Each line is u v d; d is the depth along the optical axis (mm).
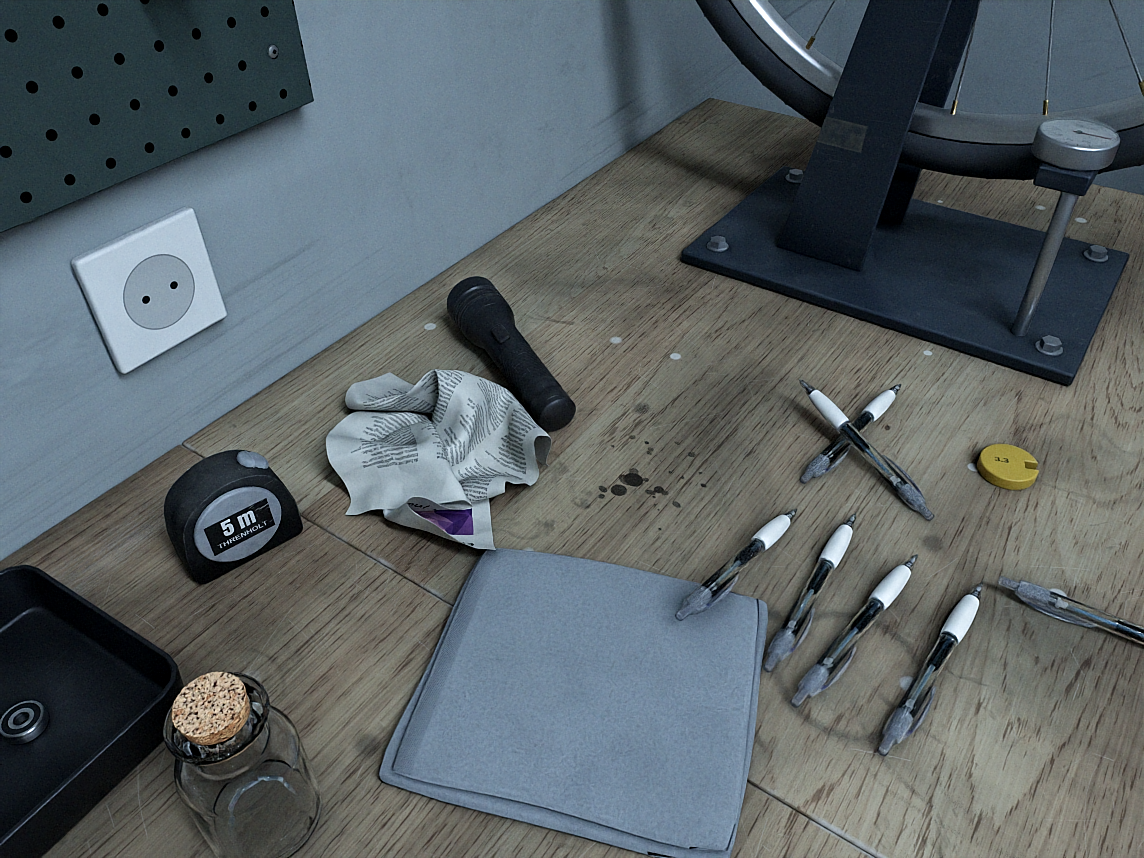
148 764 459
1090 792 440
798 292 774
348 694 489
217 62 542
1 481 551
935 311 741
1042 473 611
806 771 451
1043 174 632
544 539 572
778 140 1036
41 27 455
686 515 586
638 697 471
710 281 805
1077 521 577
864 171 737
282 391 693
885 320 740
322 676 498
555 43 845
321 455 636
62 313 544
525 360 665
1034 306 693
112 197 543
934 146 732
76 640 515
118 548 572
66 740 467
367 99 680
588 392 686
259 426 662
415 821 435
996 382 687
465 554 564
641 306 776
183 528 517
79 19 468
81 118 488
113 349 568
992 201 913
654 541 570
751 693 478
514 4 778
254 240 642
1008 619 519
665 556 560
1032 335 713
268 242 653
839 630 515
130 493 610
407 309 778
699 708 465
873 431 647
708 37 1087
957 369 701
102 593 545
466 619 511
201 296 607
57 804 415
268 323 681
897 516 583
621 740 452
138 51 500
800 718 473
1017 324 708
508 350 676
